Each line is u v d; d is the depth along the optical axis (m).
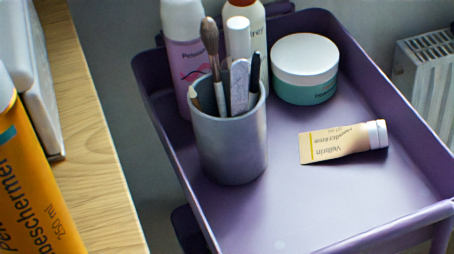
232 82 0.614
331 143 0.772
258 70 0.675
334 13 0.936
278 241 0.686
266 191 0.732
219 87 0.708
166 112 0.815
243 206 0.717
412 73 0.963
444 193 0.724
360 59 0.816
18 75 0.454
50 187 0.373
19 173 0.344
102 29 0.795
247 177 0.730
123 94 0.878
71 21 0.649
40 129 0.491
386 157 0.775
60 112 0.559
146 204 1.051
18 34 0.482
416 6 0.996
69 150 0.529
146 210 1.061
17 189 0.349
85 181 0.507
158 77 0.823
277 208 0.716
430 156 0.728
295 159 0.767
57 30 0.637
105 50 0.818
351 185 0.743
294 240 0.688
